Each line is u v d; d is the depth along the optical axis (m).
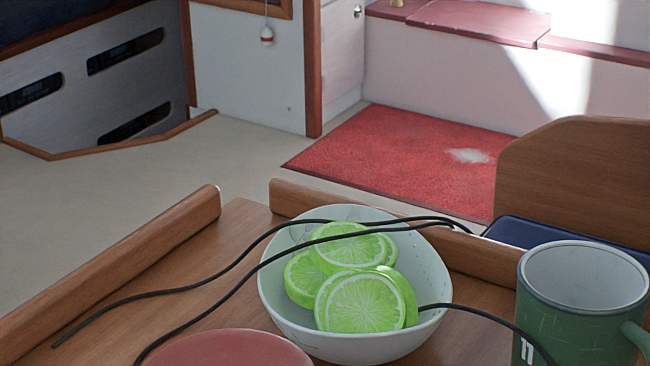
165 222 0.783
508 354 0.679
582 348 0.581
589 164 1.379
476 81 2.644
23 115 2.947
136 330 0.709
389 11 2.715
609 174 1.369
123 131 3.430
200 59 2.760
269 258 0.695
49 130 3.056
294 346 0.545
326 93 2.663
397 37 2.723
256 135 2.672
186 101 3.617
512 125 2.640
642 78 2.384
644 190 1.350
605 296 0.643
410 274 0.730
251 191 2.388
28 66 2.915
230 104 2.769
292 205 0.836
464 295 0.743
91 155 2.576
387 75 2.796
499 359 0.674
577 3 2.457
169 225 0.786
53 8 2.966
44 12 2.937
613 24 2.429
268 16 2.545
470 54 2.619
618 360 0.590
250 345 0.548
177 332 0.704
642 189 1.351
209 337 0.554
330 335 0.597
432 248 0.722
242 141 2.639
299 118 2.649
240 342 0.551
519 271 0.606
